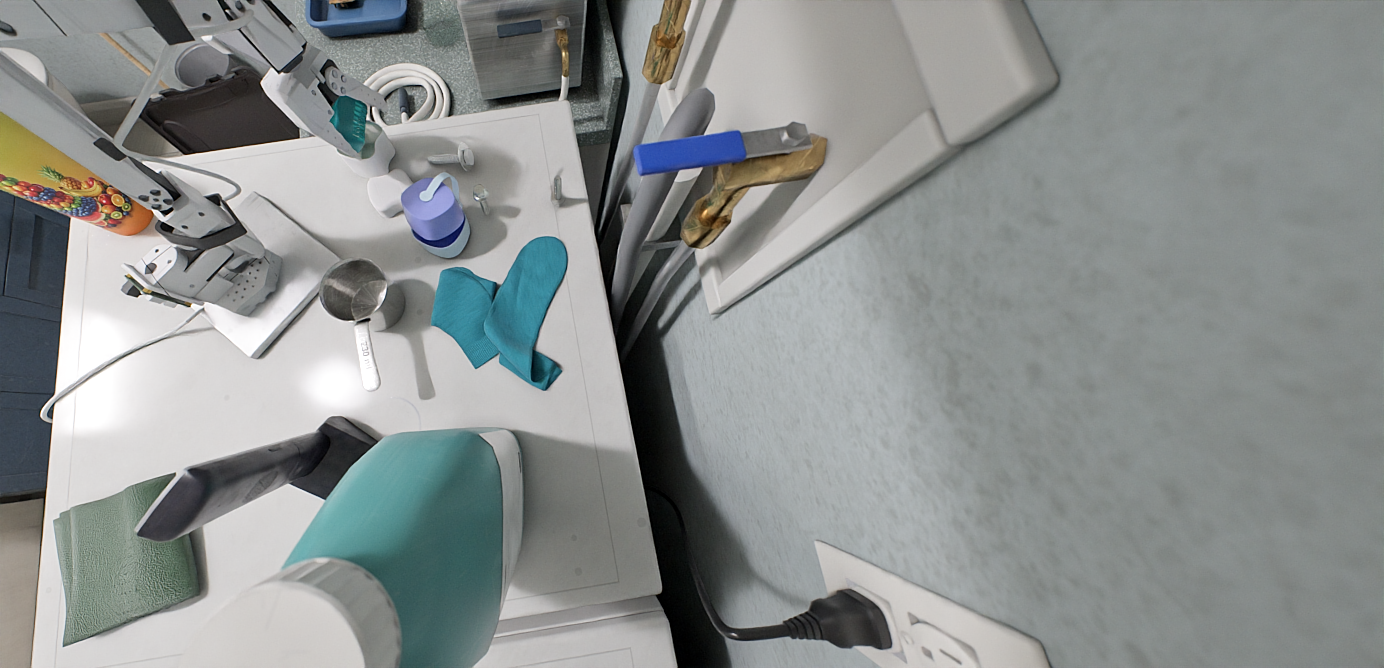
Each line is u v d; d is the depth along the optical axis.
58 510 0.370
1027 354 0.121
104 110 1.531
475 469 0.200
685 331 0.414
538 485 0.368
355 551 0.133
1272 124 0.077
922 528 0.168
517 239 0.416
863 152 0.164
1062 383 0.114
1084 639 0.118
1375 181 0.068
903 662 0.184
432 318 0.390
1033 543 0.128
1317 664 0.081
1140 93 0.092
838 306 0.196
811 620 0.197
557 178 0.378
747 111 0.240
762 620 0.338
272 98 0.298
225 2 0.235
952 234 0.138
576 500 0.365
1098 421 0.108
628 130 0.507
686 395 0.443
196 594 0.347
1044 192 0.112
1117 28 0.094
